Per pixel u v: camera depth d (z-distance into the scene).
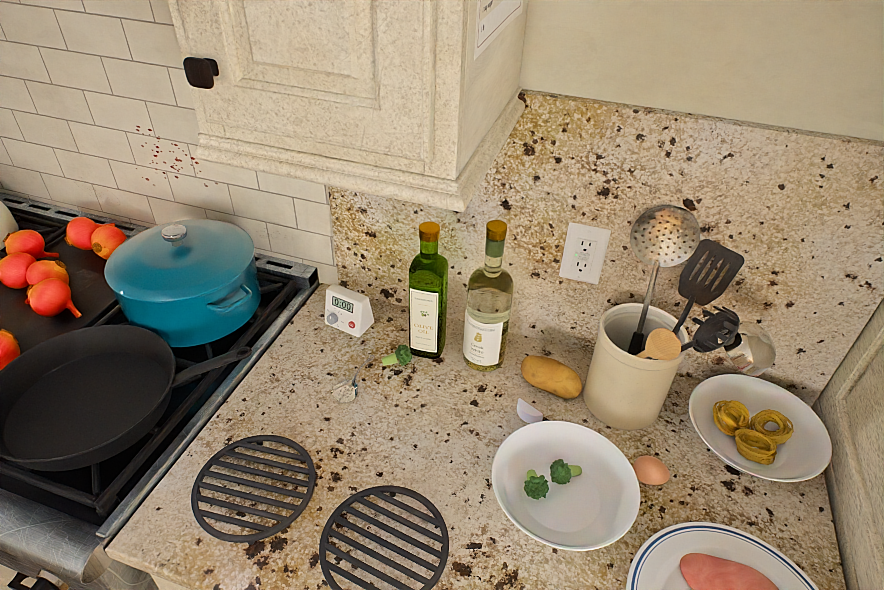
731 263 0.930
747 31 0.763
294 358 1.108
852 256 0.872
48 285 1.101
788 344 0.995
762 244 0.905
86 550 0.801
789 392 1.007
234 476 0.890
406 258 1.153
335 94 0.630
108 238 1.243
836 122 0.793
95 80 1.149
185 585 0.797
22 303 1.168
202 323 1.047
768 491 0.916
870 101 0.766
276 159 0.718
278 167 0.713
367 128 0.635
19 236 1.212
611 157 0.899
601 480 0.903
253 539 0.816
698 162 0.862
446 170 0.659
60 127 1.258
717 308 0.846
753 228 0.895
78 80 1.163
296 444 0.938
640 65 0.829
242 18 0.615
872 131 0.786
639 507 0.831
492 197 1.009
